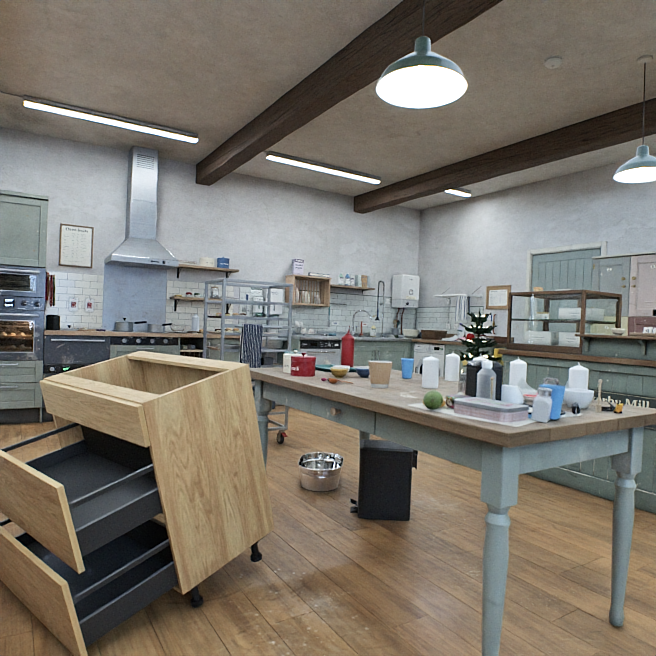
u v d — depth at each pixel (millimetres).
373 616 1828
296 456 4019
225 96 4221
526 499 3177
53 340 4809
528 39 3201
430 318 7825
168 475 1701
